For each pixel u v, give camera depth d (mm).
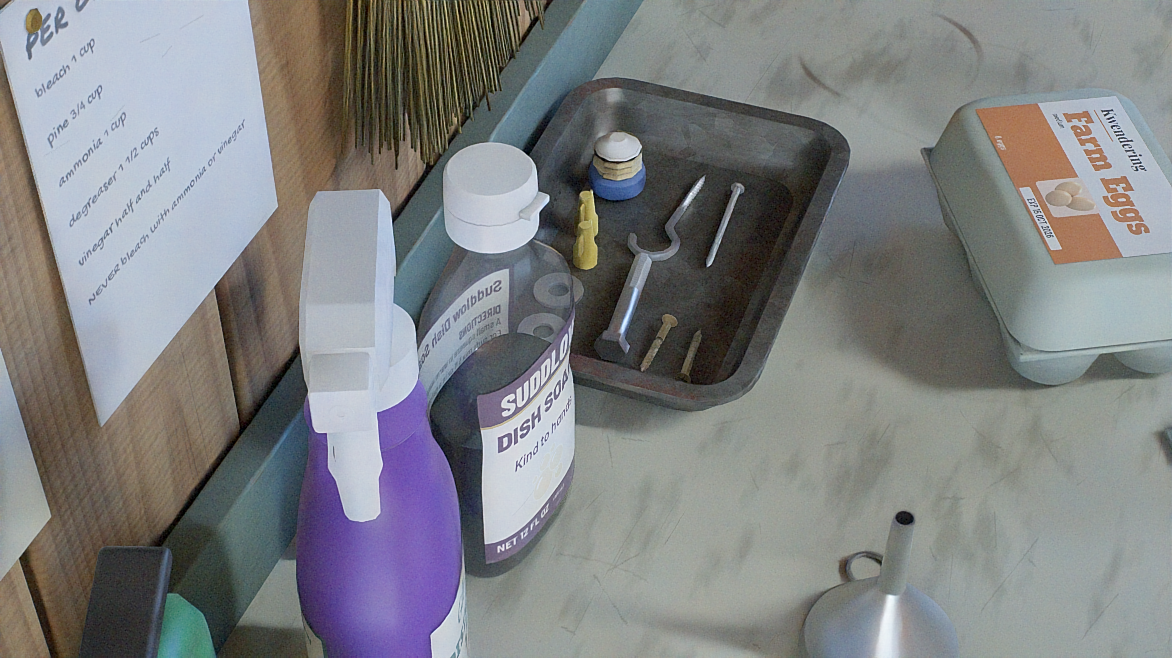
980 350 870
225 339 728
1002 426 833
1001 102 895
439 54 754
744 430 831
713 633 747
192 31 628
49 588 641
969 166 872
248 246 719
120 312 630
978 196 861
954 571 772
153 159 625
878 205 948
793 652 741
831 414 838
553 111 972
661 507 797
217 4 639
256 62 678
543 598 760
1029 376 846
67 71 562
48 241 583
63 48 557
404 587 590
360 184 809
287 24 703
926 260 917
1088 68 1038
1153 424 835
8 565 603
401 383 565
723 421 835
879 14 1077
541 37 953
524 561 774
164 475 700
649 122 976
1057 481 809
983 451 822
